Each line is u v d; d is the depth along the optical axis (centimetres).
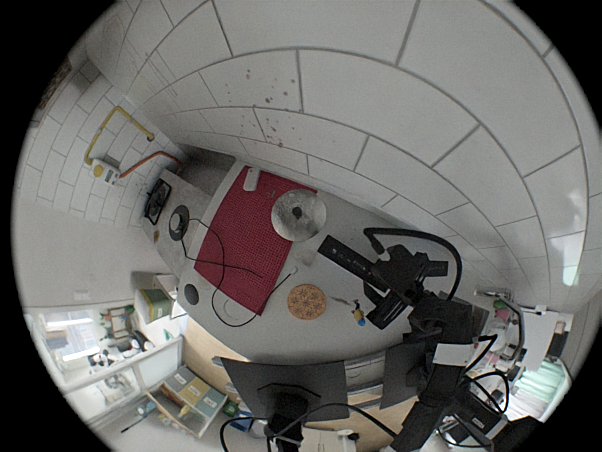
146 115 21.1
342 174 28.0
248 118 20.6
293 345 30.6
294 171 35.1
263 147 29.7
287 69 9.7
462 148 8.8
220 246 35.8
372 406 20.9
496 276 22.5
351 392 23.6
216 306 32.7
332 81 10.1
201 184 60.5
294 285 34.1
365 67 7.2
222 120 22.7
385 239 35.8
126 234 35.5
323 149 23.0
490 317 26.1
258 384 24.1
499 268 18.6
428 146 12.0
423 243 35.3
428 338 17.3
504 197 7.8
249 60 8.4
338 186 33.6
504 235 11.4
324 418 19.7
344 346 30.3
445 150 10.8
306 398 22.3
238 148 34.3
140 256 47.8
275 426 10.6
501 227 11.2
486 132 5.0
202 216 41.7
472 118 5.2
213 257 35.2
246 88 13.4
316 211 36.5
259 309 32.2
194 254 35.7
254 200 38.2
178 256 39.0
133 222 39.3
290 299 32.4
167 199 44.0
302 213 36.4
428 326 11.9
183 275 34.4
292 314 31.6
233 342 30.4
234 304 33.0
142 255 49.5
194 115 21.8
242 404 22.3
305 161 29.2
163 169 48.1
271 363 29.1
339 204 37.8
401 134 12.9
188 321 105.8
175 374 60.1
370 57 5.9
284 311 32.7
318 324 31.9
